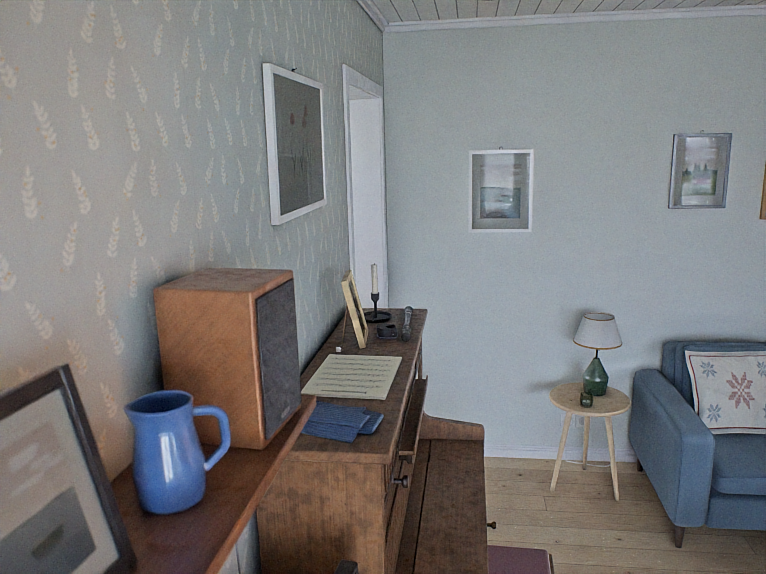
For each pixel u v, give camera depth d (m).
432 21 3.124
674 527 2.921
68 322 0.705
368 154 3.173
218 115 1.125
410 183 3.366
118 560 0.601
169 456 0.695
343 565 1.110
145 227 0.873
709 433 2.600
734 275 3.225
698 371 2.981
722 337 3.306
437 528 1.762
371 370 1.620
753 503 2.625
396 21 3.146
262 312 0.834
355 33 2.459
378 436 1.270
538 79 3.150
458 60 3.186
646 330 3.358
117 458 0.805
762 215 3.121
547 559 1.945
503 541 2.866
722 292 3.253
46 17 0.661
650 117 3.112
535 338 3.459
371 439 1.258
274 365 0.877
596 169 3.208
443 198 3.358
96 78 0.754
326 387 1.514
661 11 2.961
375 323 2.071
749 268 3.206
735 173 3.112
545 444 3.592
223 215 1.152
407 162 3.342
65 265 0.699
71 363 0.710
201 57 1.051
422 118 3.279
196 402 0.867
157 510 0.704
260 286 0.839
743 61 2.991
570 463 3.541
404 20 3.125
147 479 0.695
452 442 2.268
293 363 0.947
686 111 3.081
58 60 0.682
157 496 0.698
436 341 3.547
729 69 3.009
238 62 1.219
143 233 0.868
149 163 0.883
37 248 0.652
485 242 3.378
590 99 3.135
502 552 1.983
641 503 3.126
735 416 2.869
